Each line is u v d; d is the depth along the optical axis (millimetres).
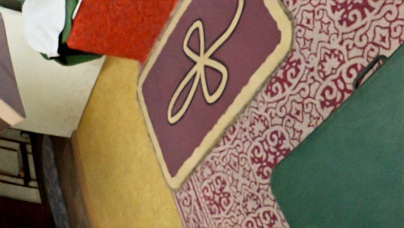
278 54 1224
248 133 1252
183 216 1406
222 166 1303
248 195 1205
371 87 528
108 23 1541
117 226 1807
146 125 1664
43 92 1981
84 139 2237
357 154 515
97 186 2029
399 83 502
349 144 527
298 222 553
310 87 1134
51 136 2900
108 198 1905
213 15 1465
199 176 1374
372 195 486
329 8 1145
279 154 1157
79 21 1449
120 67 1957
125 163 1788
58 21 1434
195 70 1477
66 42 1487
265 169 1180
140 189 1660
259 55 1274
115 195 1842
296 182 569
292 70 1186
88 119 2211
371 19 1054
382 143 496
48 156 2953
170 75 1587
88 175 2147
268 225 1132
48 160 2954
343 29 1102
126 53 1688
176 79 1552
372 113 516
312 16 1178
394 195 468
